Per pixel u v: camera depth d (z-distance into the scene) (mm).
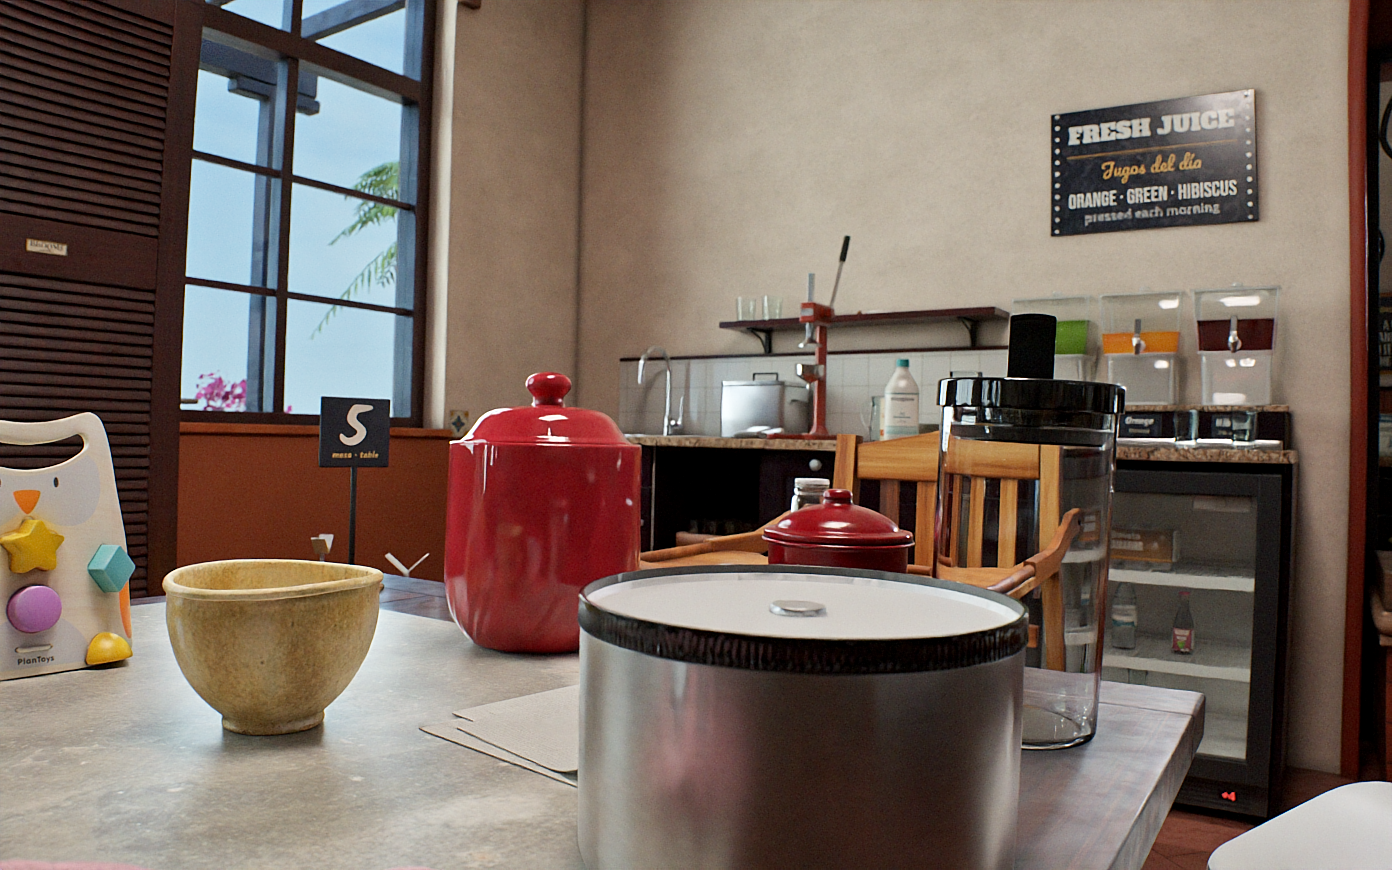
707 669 319
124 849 371
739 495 3774
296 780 462
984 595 423
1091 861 390
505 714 570
